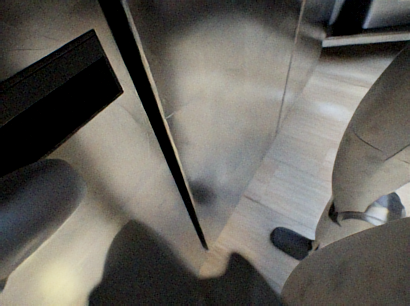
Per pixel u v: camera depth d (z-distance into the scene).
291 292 0.169
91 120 0.156
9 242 0.060
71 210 0.073
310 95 1.132
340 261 0.129
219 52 0.267
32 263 0.159
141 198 0.243
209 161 0.368
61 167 0.073
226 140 0.398
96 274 0.225
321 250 0.165
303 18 0.528
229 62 0.298
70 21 0.123
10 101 0.112
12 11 0.101
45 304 0.183
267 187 0.857
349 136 0.293
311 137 0.977
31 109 0.148
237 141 0.454
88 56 0.137
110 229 0.218
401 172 0.279
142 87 0.203
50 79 0.124
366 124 0.261
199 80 0.253
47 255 0.167
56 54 0.122
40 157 0.135
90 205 0.185
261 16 0.328
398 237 0.103
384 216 0.372
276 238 0.724
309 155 0.924
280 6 0.377
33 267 0.161
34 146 0.141
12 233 0.060
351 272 0.114
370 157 0.286
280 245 0.713
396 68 0.226
